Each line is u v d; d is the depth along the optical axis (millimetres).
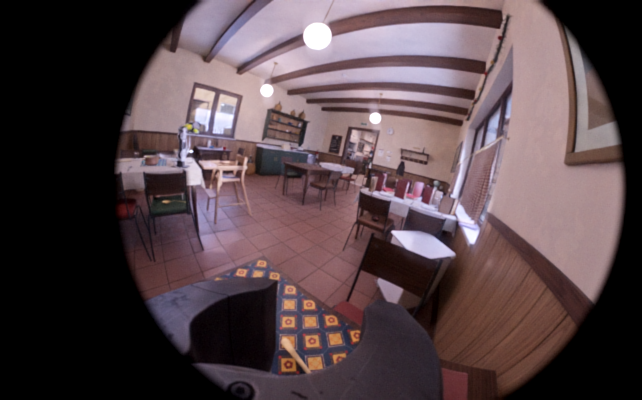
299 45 1904
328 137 6839
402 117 5399
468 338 431
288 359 187
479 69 1638
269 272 404
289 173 3368
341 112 6467
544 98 387
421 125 5146
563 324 121
